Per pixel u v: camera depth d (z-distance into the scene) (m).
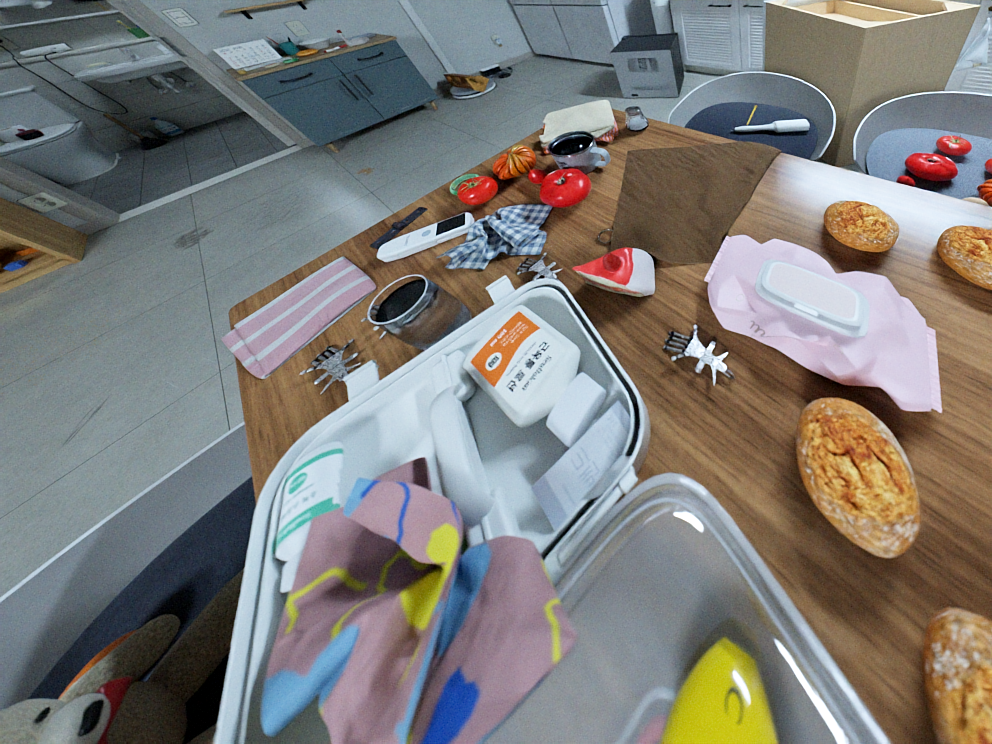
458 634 0.219
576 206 0.655
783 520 0.285
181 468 0.465
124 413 0.951
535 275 0.527
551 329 0.393
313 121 2.031
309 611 0.238
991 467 0.297
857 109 1.297
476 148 2.036
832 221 0.509
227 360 1.052
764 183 0.650
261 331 0.491
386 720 0.185
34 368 1.105
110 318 1.246
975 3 1.478
